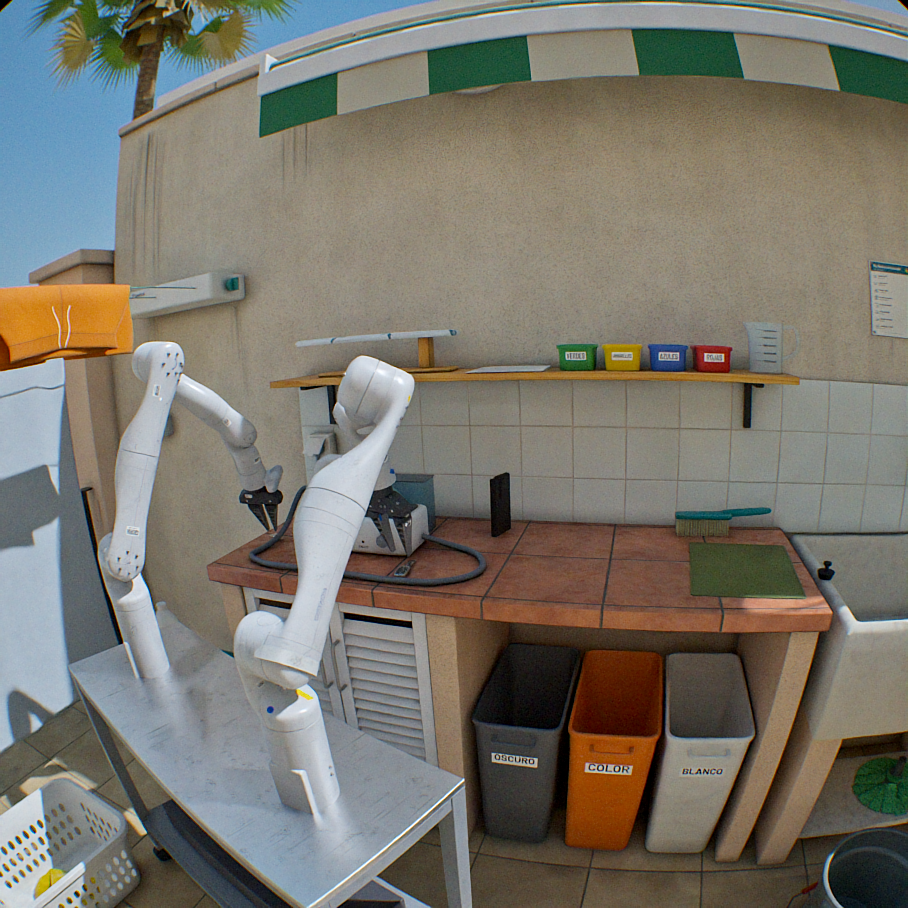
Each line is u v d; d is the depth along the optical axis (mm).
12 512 1366
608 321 1495
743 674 1376
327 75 1340
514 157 1457
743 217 1304
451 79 1250
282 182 1686
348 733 935
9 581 1337
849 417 1321
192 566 2189
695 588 1143
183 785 756
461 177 1517
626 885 1178
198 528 2125
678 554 1341
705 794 1185
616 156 1371
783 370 1368
